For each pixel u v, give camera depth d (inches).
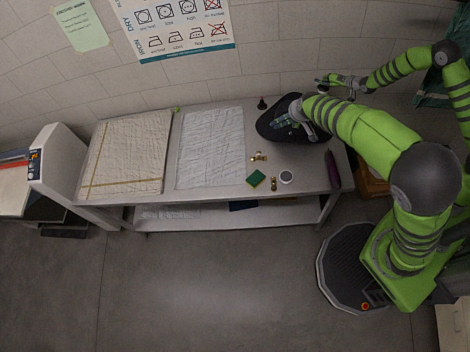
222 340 60.91
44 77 46.12
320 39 42.63
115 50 43.06
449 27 26.75
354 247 59.02
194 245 75.38
